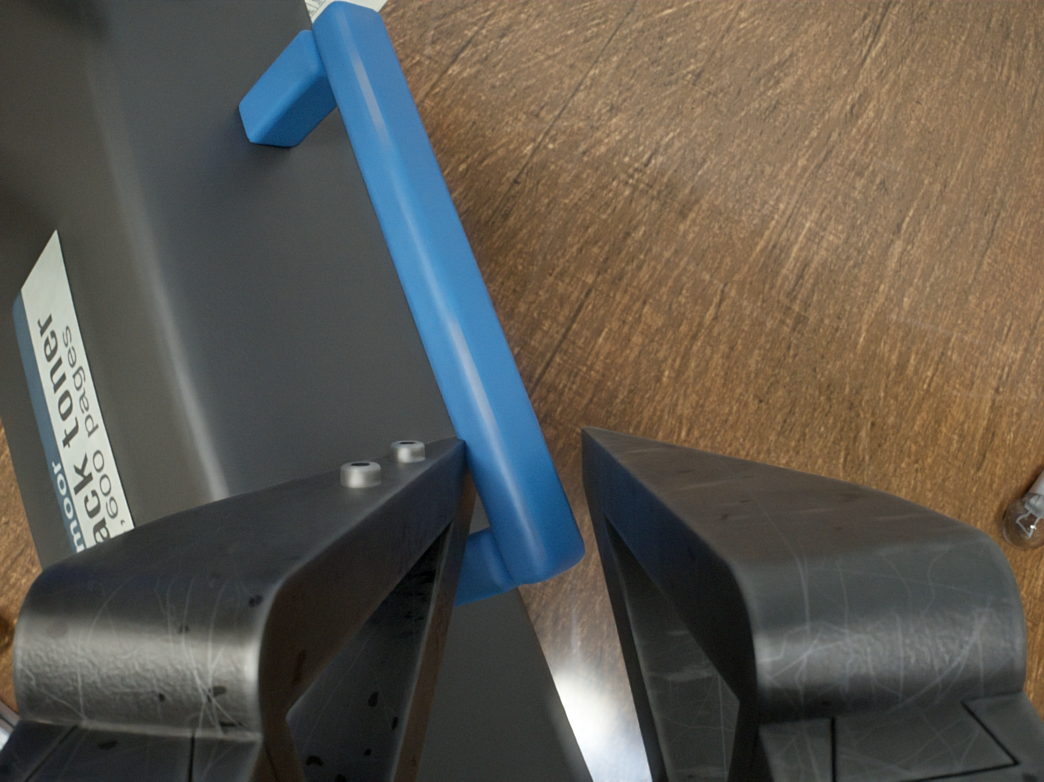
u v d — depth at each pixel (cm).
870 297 34.4
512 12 36.3
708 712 8.4
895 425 33.3
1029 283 34.9
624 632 9.9
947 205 35.4
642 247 34.3
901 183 35.5
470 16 36.2
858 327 34.1
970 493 32.9
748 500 6.9
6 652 30.1
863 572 5.1
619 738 30.6
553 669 31.0
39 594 5.2
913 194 35.4
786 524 6.1
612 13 36.5
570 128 35.3
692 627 6.4
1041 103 36.9
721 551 5.6
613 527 10.7
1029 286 34.8
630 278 34.1
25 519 31.1
